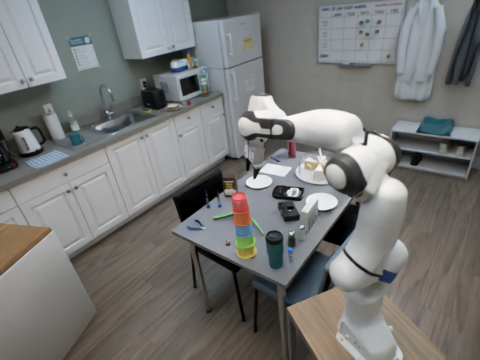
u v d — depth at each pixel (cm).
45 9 260.7
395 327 110.4
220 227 174.7
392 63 333.8
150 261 264.0
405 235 258.0
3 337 157.9
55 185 242.3
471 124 317.9
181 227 178.6
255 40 375.3
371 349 98.0
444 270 223.4
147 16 300.6
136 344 199.5
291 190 195.9
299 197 187.8
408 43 309.4
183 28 337.3
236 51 353.1
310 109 420.2
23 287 167.6
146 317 216.2
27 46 230.5
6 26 218.0
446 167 333.0
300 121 88.6
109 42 309.6
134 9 288.5
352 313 101.1
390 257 90.0
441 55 306.1
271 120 93.7
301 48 388.1
